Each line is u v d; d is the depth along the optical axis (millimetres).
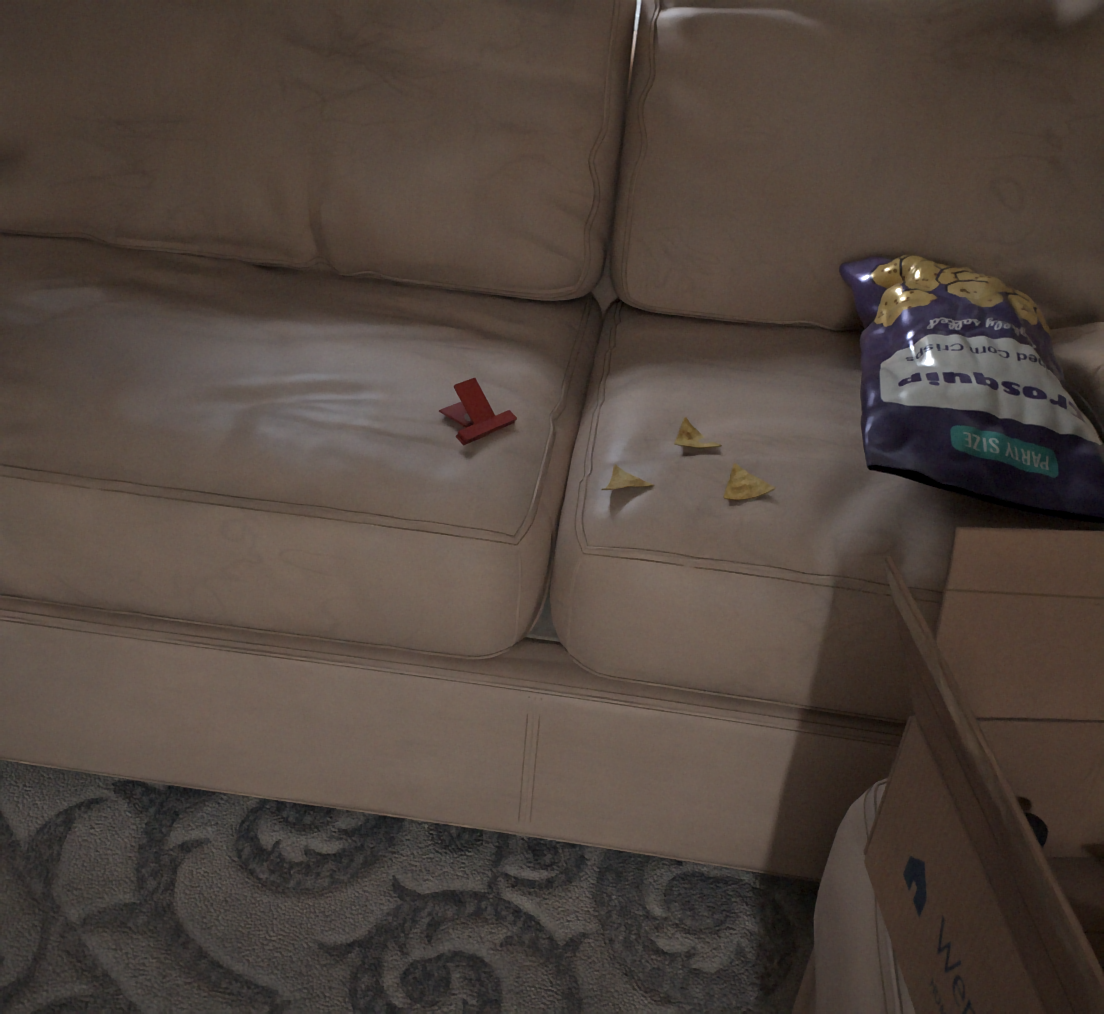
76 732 1158
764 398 1168
